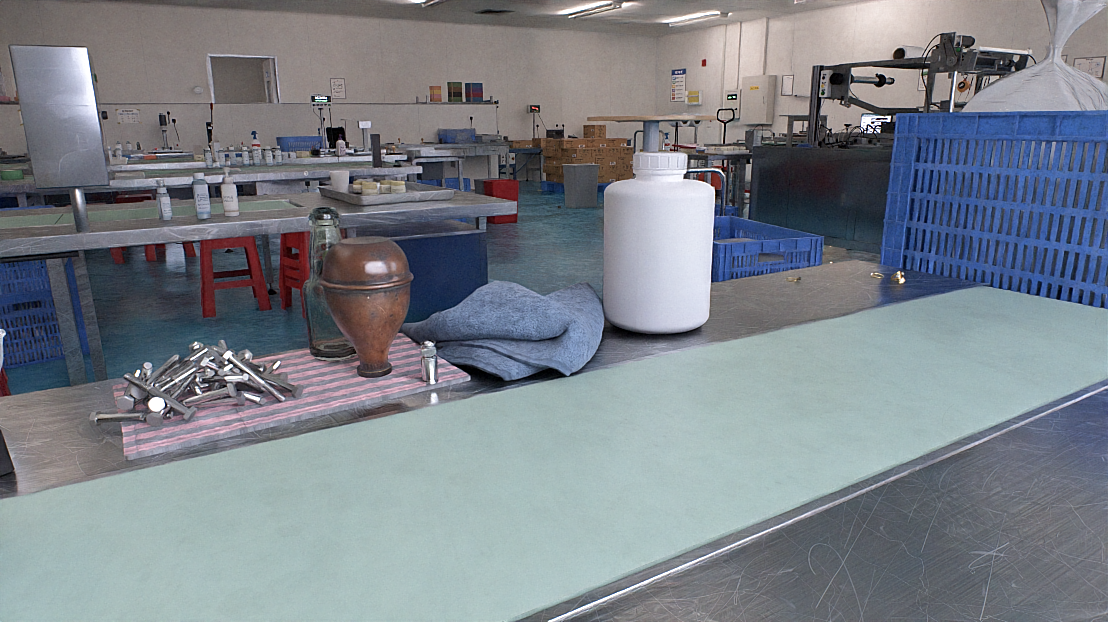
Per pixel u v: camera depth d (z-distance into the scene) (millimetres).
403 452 565
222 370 636
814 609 380
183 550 435
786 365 758
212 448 579
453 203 2371
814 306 1006
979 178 1226
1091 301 1125
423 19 11521
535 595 391
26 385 2880
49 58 1654
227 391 645
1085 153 1182
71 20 9218
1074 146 1174
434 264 2433
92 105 1719
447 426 613
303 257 3776
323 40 10881
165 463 551
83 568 417
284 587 400
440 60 11899
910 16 9510
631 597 392
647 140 3242
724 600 388
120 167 5302
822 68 4972
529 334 752
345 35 11030
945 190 1323
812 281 1164
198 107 7890
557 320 748
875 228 4633
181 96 10072
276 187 4754
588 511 476
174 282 4792
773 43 11587
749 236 2900
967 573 408
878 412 632
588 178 8671
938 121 1282
